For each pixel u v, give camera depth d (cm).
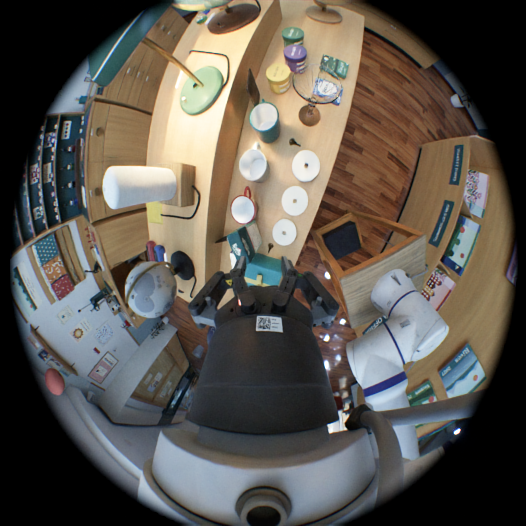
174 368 305.5
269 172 36.8
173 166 24.4
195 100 19.5
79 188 50.2
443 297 42.5
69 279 55.1
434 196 45.6
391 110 50.0
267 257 48.9
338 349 185.9
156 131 35.8
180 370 347.7
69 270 56.7
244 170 33.4
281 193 39.7
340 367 213.6
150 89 56.4
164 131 35.7
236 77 17.9
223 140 27.6
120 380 123.7
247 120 31.5
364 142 74.1
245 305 8.7
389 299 33.7
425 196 54.9
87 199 54.3
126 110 50.3
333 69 16.7
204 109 21.4
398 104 43.1
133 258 152.4
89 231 76.2
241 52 13.2
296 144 32.2
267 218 44.1
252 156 32.6
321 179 35.1
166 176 22.9
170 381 284.2
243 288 10.7
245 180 40.2
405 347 20.6
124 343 162.3
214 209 37.2
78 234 67.0
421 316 20.0
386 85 37.8
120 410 77.2
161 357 241.3
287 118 29.3
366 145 74.7
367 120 64.2
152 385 199.8
